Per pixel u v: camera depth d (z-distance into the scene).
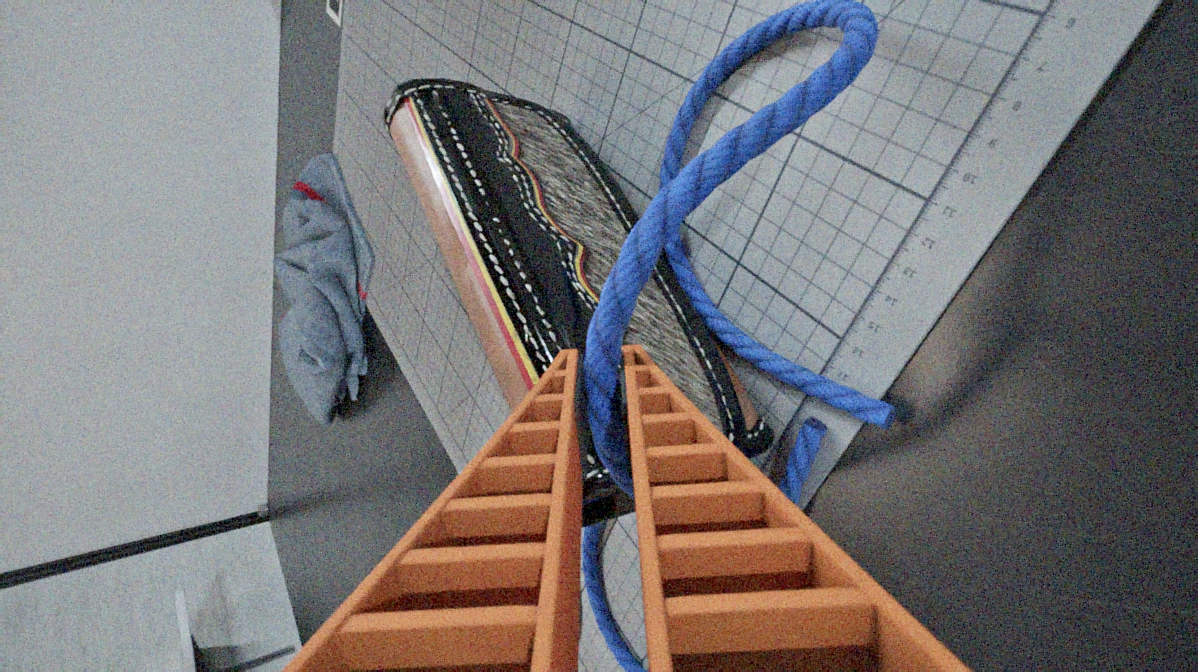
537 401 0.118
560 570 0.077
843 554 0.075
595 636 0.329
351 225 0.601
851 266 0.194
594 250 0.227
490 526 0.091
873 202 0.186
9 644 1.398
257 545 1.769
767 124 0.125
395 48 0.480
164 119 0.779
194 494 1.147
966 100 0.164
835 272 0.198
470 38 0.381
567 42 0.302
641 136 0.266
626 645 0.308
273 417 1.105
